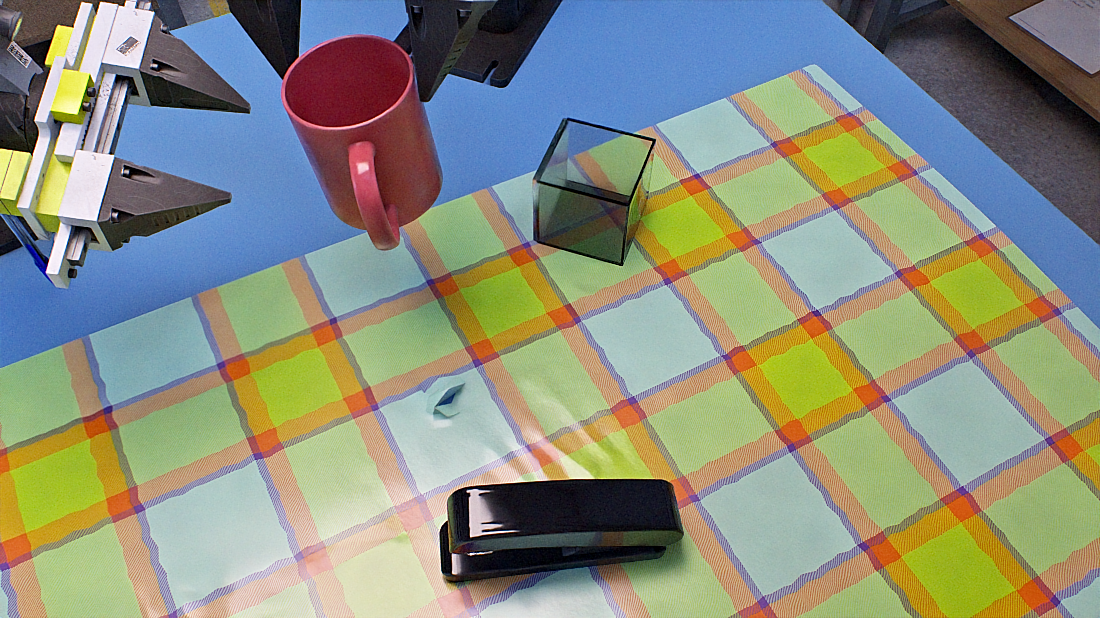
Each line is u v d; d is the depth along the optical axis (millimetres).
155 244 767
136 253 761
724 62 905
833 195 801
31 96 505
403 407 675
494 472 645
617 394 682
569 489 572
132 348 705
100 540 615
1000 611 589
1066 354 704
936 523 624
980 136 2031
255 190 803
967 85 2130
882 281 745
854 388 686
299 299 733
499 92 879
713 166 821
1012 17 1936
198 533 618
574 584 598
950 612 588
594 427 666
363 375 691
